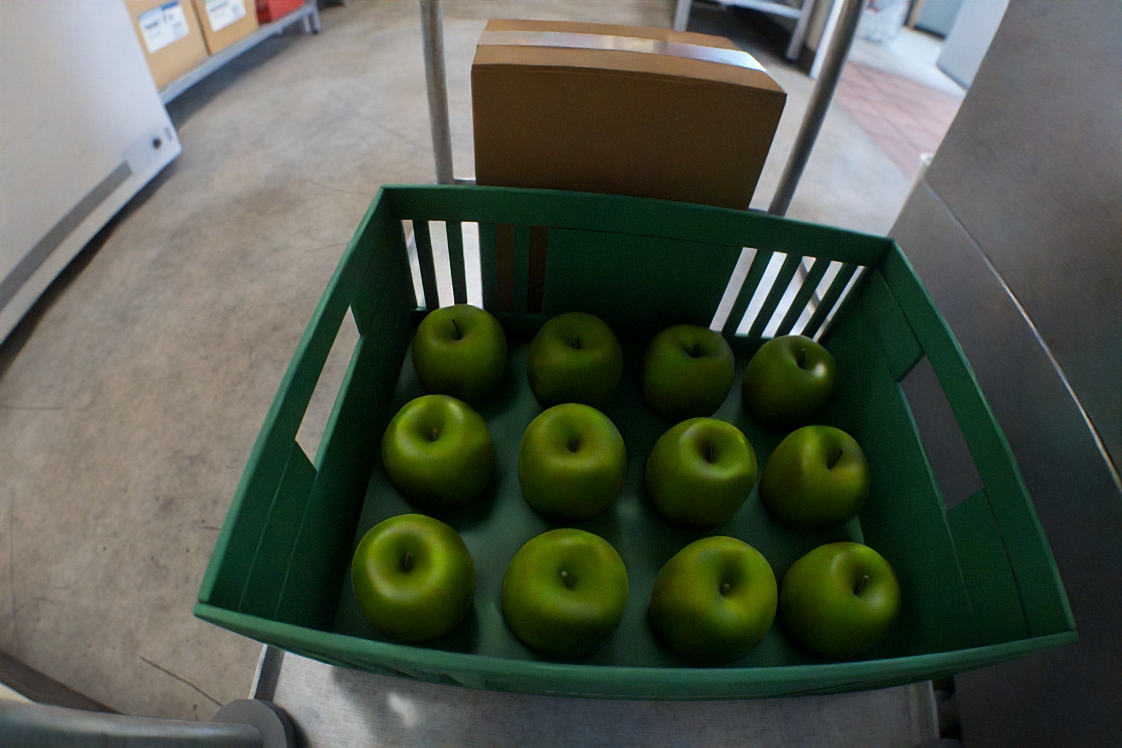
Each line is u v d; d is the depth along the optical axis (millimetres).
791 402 345
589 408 323
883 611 232
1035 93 259
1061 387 259
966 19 1812
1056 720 203
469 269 533
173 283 767
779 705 272
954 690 373
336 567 296
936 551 241
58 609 428
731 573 258
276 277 764
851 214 912
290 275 766
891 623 229
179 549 486
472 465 309
